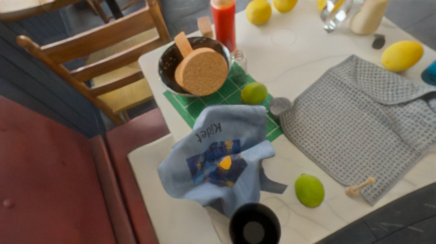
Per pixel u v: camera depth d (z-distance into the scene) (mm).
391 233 1171
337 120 617
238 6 1894
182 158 552
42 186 645
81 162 855
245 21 792
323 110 632
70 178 759
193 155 558
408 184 543
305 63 701
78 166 827
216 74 581
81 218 713
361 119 612
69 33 1833
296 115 630
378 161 566
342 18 708
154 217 838
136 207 869
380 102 619
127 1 2055
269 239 502
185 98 692
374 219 1198
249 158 516
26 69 1011
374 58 684
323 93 653
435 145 558
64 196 696
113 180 924
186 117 667
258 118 560
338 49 709
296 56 715
